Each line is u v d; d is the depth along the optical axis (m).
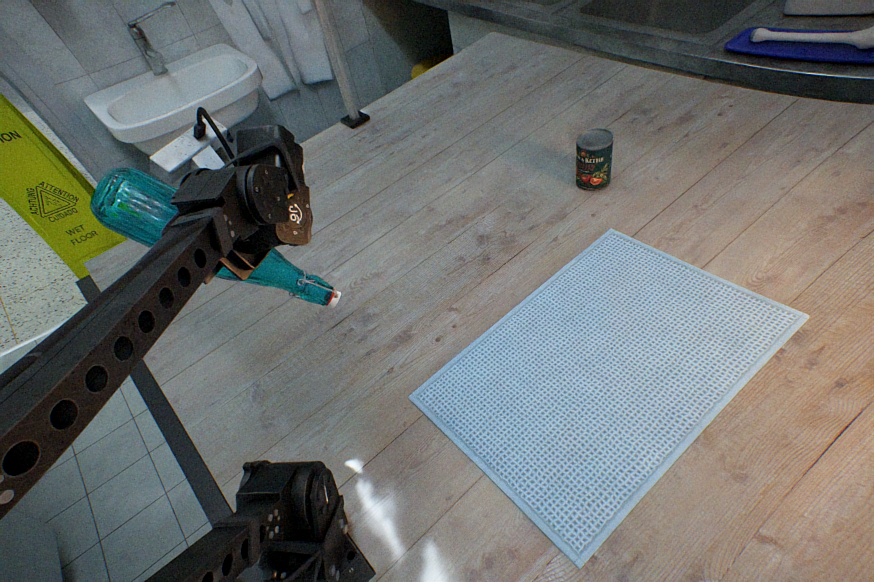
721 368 0.773
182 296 0.419
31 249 3.043
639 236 0.982
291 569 0.625
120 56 2.086
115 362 0.351
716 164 1.074
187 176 0.530
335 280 1.057
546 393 0.796
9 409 0.302
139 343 0.372
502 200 1.128
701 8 1.769
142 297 0.378
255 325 1.014
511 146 1.257
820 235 0.907
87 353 0.332
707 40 1.394
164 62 1.982
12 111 2.409
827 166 1.011
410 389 0.849
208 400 0.913
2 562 1.477
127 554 1.745
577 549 0.650
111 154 2.215
